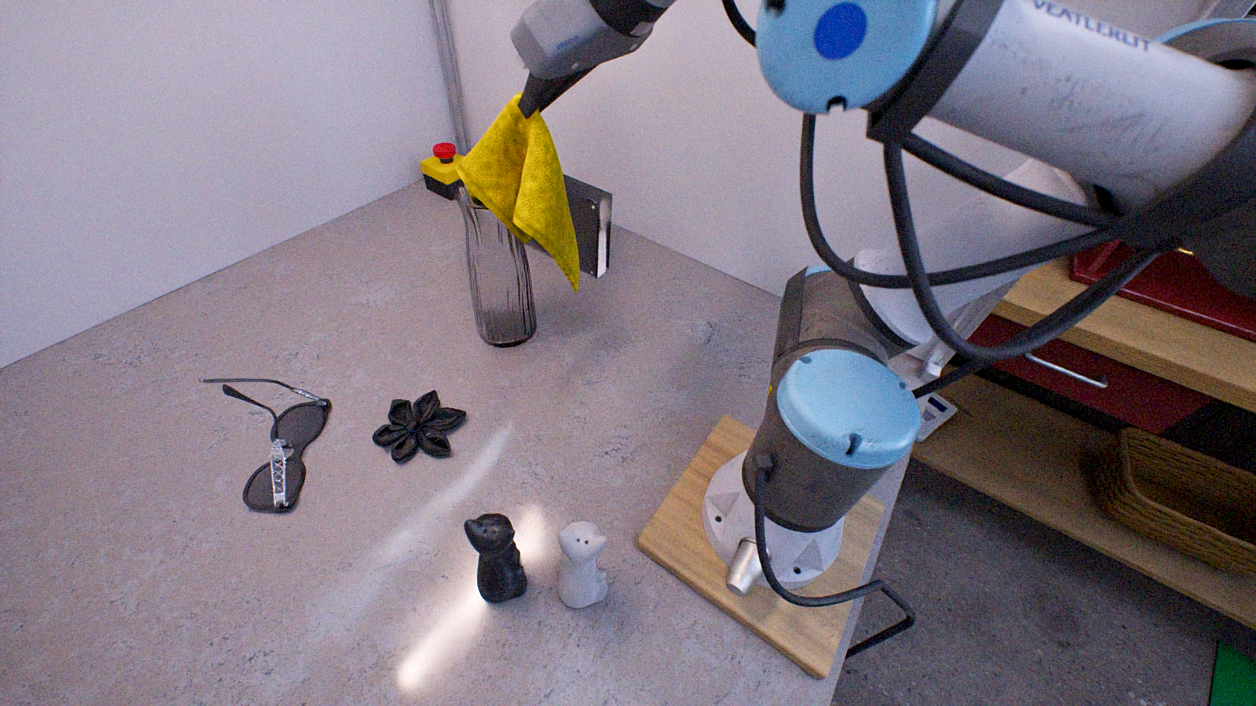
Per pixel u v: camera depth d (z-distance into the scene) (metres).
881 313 0.359
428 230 0.805
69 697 0.363
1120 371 0.910
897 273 0.356
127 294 0.632
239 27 0.600
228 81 0.615
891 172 0.217
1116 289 0.255
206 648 0.389
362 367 0.597
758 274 0.733
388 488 0.490
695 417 0.572
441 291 0.702
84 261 0.583
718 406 0.585
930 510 1.462
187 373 0.576
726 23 0.557
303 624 0.404
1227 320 0.887
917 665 1.178
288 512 0.468
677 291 0.731
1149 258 0.255
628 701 0.380
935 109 0.203
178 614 0.404
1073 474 1.342
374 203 0.853
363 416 0.548
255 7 0.603
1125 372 0.907
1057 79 0.181
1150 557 1.190
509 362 0.615
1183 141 0.182
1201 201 0.186
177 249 0.653
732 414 0.578
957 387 1.543
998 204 0.308
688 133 0.665
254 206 0.706
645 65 0.644
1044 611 1.280
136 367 0.578
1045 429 1.445
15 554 0.429
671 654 0.404
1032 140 0.200
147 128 0.574
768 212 0.664
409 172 0.890
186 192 0.633
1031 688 1.158
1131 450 1.326
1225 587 1.149
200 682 0.374
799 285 0.435
